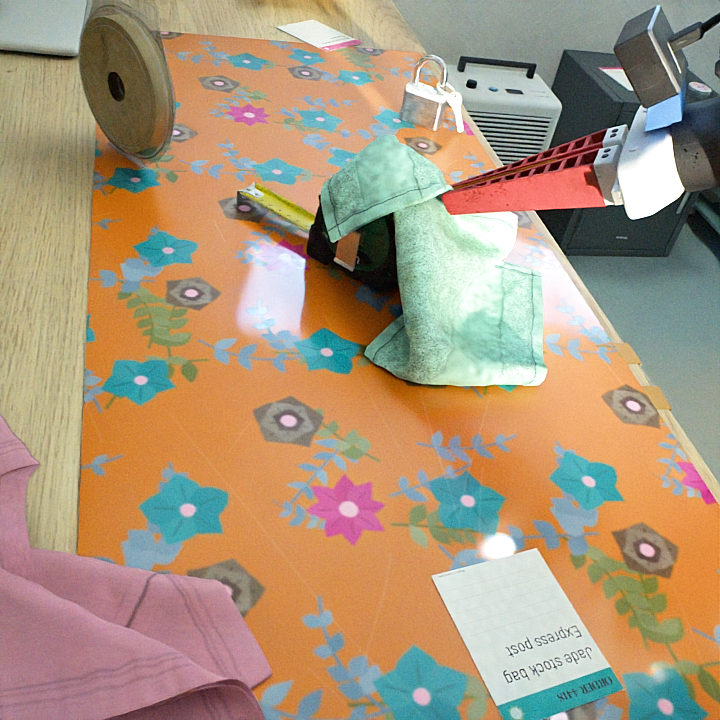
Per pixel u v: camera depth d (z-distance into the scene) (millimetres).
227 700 372
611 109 2180
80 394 509
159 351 548
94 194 678
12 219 635
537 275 691
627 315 2304
